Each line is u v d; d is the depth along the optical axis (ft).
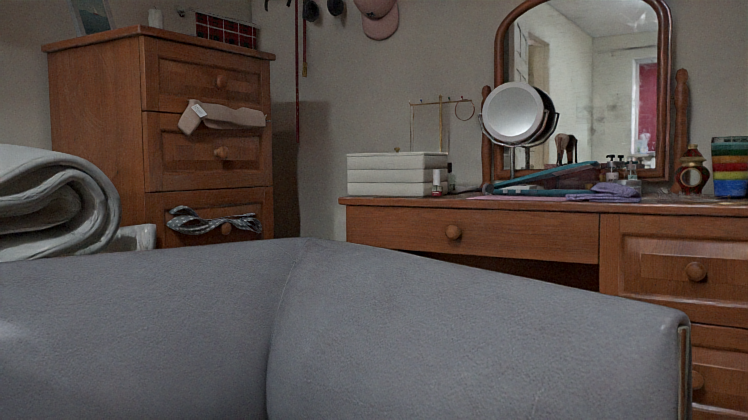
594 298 1.800
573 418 1.683
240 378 2.676
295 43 7.411
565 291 1.892
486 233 4.790
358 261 2.704
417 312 2.163
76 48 5.354
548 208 4.477
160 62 5.042
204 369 2.579
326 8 7.314
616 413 1.634
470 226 4.860
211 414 2.578
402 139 6.865
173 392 2.484
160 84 5.048
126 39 4.973
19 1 5.457
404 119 6.834
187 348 2.570
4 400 2.217
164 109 5.058
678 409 1.620
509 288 2.033
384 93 6.953
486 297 2.048
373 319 2.272
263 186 6.195
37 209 4.040
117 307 2.531
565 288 1.915
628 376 1.630
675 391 1.599
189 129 5.214
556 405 1.711
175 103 5.152
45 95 5.678
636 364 1.626
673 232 4.069
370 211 5.367
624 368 1.639
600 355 1.679
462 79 6.425
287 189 7.830
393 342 2.135
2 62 5.347
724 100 5.151
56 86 5.558
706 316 3.995
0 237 4.086
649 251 4.164
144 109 4.918
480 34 6.285
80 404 2.304
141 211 5.012
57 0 5.752
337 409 2.224
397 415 2.020
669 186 5.422
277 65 7.786
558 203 4.436
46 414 2.253
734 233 3.879
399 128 6.877
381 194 5.348
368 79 7.058
